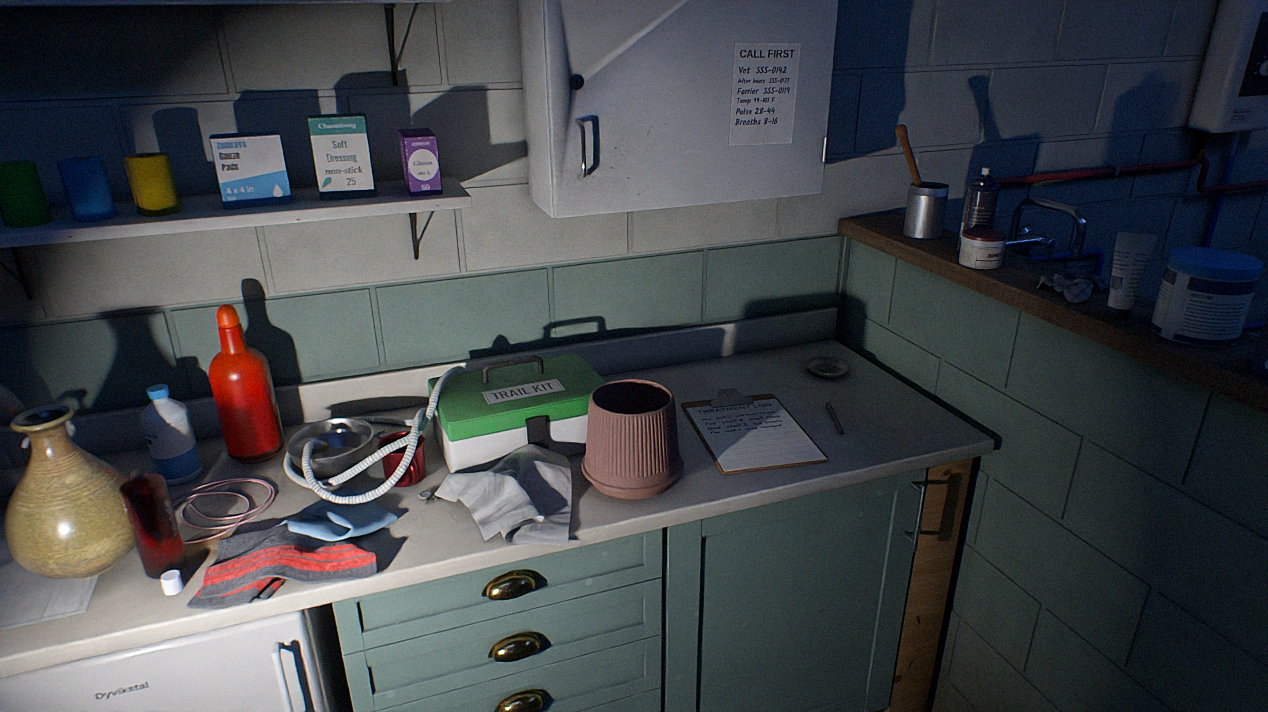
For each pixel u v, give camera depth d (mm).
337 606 1352
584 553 1498
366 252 1720
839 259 2152
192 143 1532
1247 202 2613
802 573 1720
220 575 1282
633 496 1502
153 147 1513
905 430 1739
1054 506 1612
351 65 1575
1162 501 1386
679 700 1727
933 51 2006
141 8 1427
